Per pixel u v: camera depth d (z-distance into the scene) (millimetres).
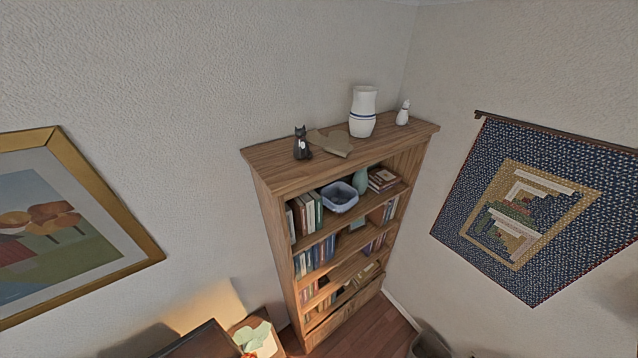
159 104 579
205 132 684
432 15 915
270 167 664
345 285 1701
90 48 462
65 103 480
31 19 404
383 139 859
